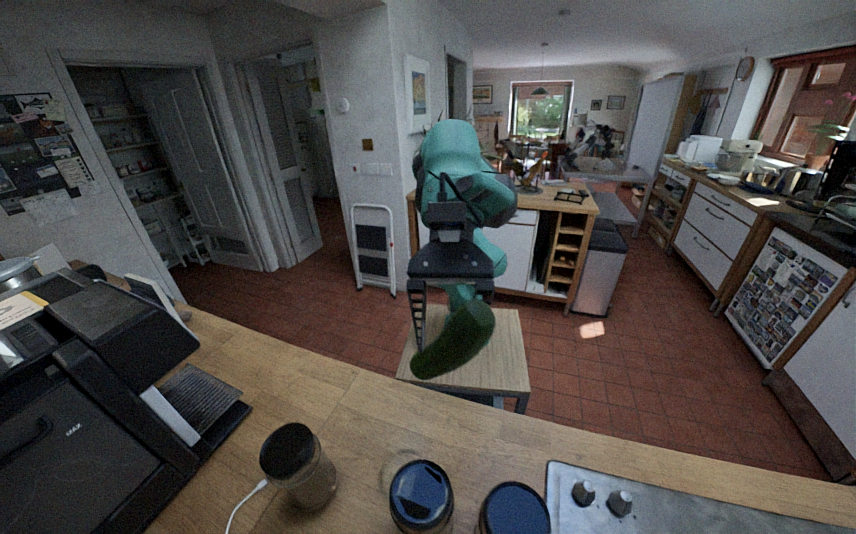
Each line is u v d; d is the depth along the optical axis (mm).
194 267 3151
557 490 434
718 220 1993
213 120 2203
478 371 898
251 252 2845
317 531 406
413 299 341
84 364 317
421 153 670
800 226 1289
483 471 478
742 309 1654
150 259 1841
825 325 1082
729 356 1591
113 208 1595
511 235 1924
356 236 2308
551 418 1397
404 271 2396
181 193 3025
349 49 1655
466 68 3190
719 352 1630
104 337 341
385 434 553
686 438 1209
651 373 1566
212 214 2770
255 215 2644
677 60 3838
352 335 2053
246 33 1834
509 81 6579
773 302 1415
